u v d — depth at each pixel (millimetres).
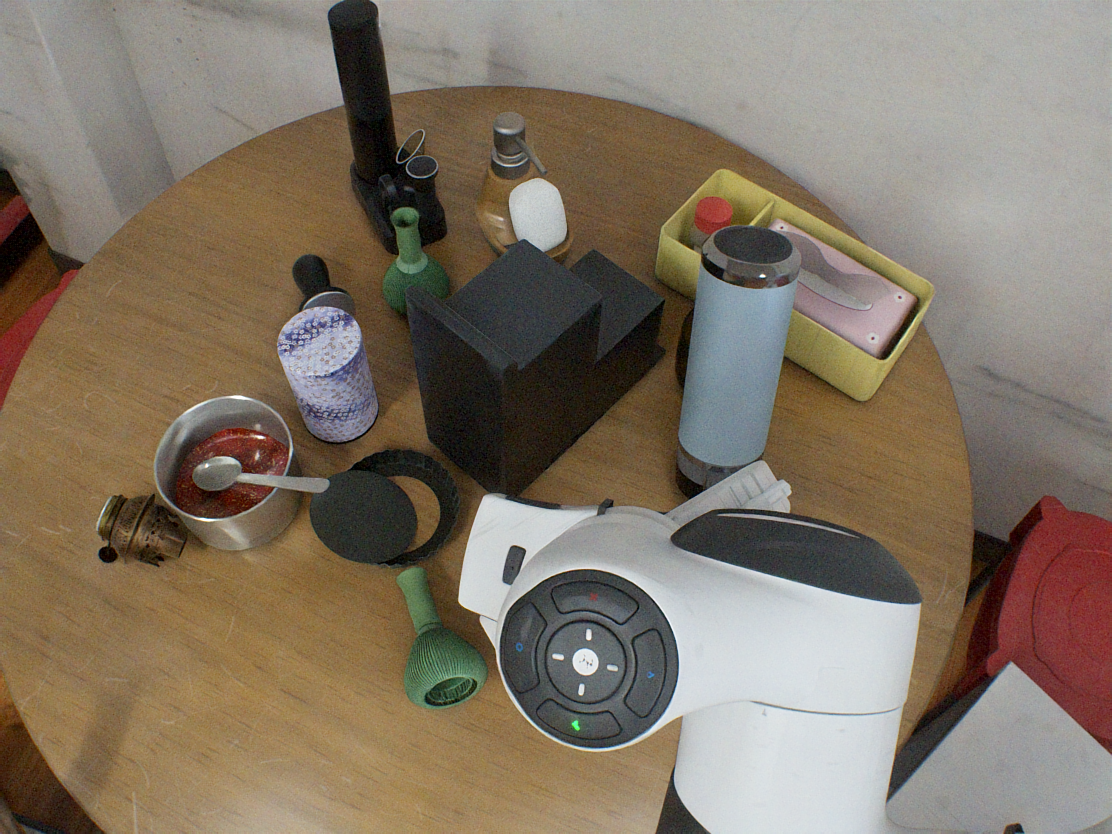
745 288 772
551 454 936
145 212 1129
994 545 1671
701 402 853
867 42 1033
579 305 791
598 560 379
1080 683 1136
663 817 430
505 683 387
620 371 944
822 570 392
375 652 855
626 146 1186
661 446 967
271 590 883
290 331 887
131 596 876
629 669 363
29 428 970
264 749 806
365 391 928
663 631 362
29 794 1484
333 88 1462
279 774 795
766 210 1041
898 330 973
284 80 1492
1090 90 951
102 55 1538
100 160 1636
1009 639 1168
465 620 872
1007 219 1135
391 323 1042
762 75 1130
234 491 912
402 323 1043
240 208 1130
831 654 382
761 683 377
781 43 1083
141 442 963
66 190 1755
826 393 1001
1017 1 913
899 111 1086
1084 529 1249
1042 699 1004
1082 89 955
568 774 800
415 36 1309
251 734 813
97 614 866
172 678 837
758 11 1062
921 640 861
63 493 931
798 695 382
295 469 897
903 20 991
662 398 996
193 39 1497
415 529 914
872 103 1094
